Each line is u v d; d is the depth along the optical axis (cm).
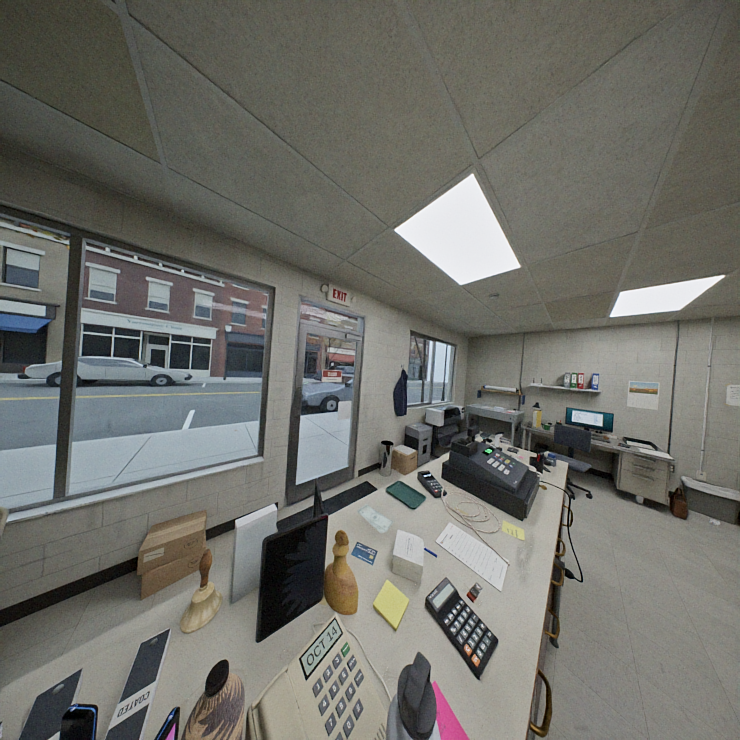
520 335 416.0
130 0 55.3
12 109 83.0
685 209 106.8
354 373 258.0
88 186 114.2
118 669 38.2
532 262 164.8
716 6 50.2
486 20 54.4
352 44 60.1
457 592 54.4
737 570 166.5
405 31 57.1
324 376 225.4
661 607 134.2
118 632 43.2
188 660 40.0
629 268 163.6
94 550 122.2
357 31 57.7
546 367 380.5
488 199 107.8
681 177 91.0
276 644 43.1
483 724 35.0
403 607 50.7
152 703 34.6
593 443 277.5
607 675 100.9
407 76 65.8
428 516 84.8
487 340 466.3
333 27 57.3
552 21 53.9
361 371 263.4
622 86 64.7
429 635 46.4
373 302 271.6
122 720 31.7
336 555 50.4
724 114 69.5
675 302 218.7
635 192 99.5
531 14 53.1
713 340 253.9
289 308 195.1
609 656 108.1
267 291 187.0
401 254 166.6
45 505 113.5
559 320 314.6
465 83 66.5
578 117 72.9
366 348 267.1
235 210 130.5
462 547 70.3
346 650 39.4
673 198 101.2
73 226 114.7
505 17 53.8
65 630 103.2
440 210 117.8
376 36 58.3
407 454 284.1
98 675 37.3
